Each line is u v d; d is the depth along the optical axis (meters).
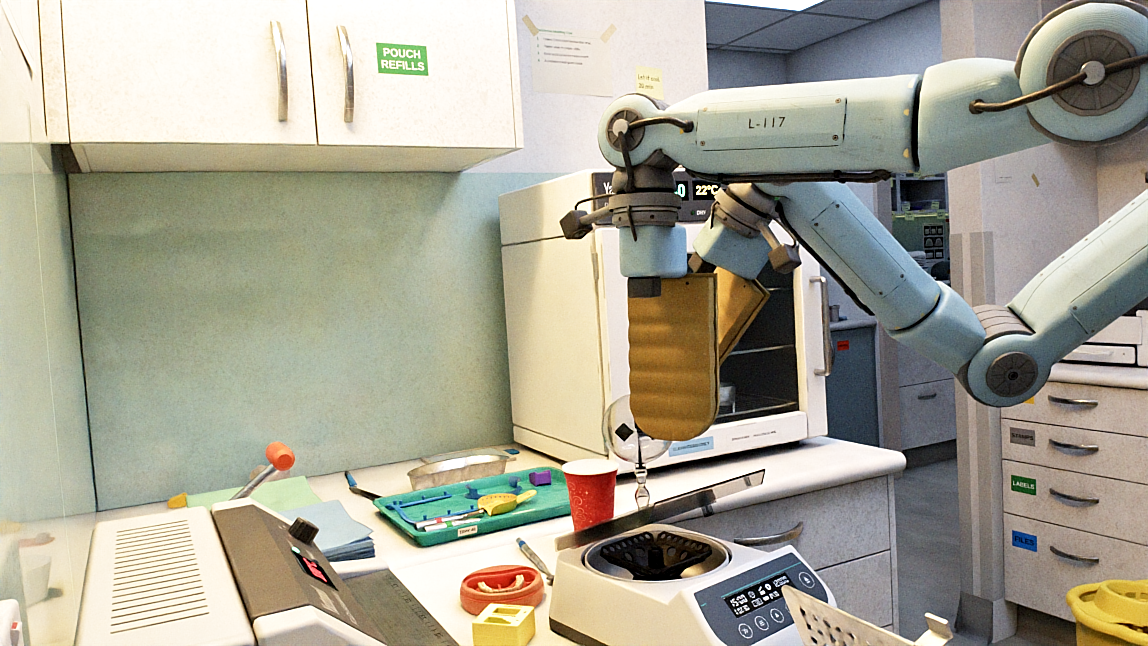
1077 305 0.925
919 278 0.949
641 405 0.859
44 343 0.908
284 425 1.645
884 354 4.604
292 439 1.653
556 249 1.558
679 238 0.821
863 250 0.928
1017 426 2.575
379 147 1.414
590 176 1.434
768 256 0.897
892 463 1.543
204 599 0.625
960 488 2.716
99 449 1.502
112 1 1.213
